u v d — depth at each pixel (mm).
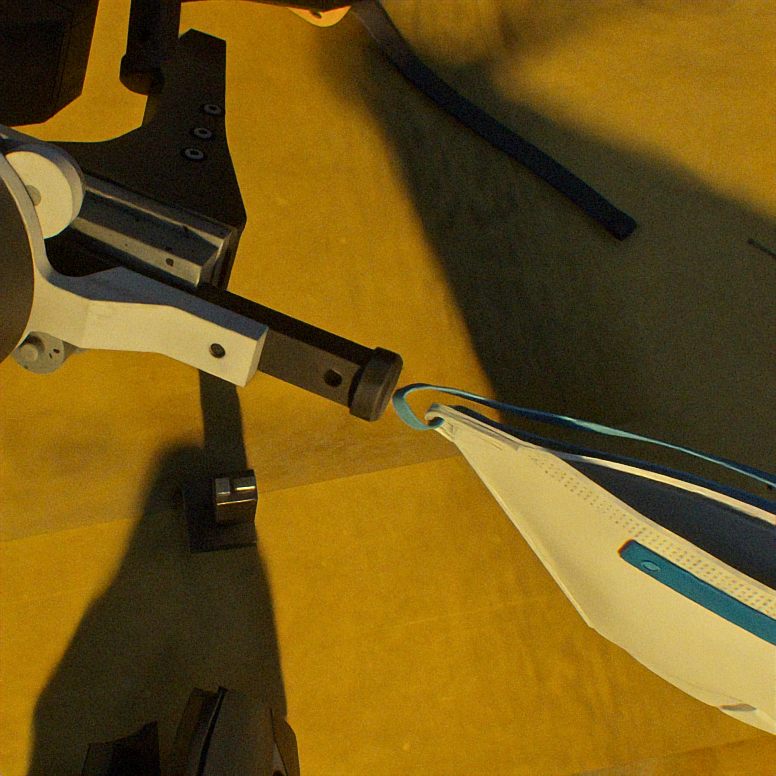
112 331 283
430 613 430
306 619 430
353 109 468
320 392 286
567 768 420
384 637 429
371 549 435
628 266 454
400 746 422
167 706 425
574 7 475
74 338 283
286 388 447
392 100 468
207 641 429
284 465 440
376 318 451
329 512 438
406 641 428
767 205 458
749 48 471
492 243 457
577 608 419
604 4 475
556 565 399
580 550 369
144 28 351
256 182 462
